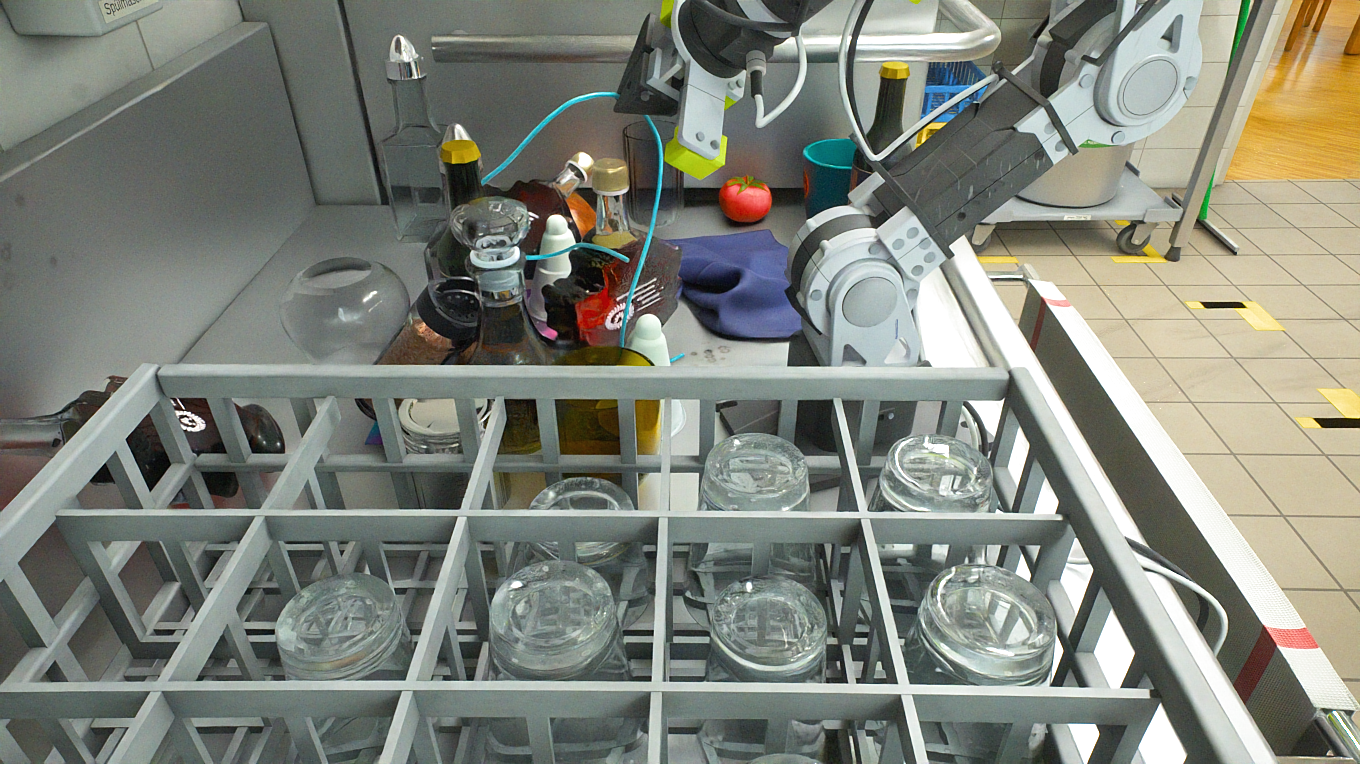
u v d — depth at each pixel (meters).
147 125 0.711
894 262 0.568
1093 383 0.734
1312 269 2.751
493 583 0.519
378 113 0.973
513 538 0.424
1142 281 2.696
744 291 0.776
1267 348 2.383
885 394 0.492
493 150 0.995
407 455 0.532
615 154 0.995
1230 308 2.558
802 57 0.484
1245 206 3.145
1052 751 0.434
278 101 0.932
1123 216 2.726
